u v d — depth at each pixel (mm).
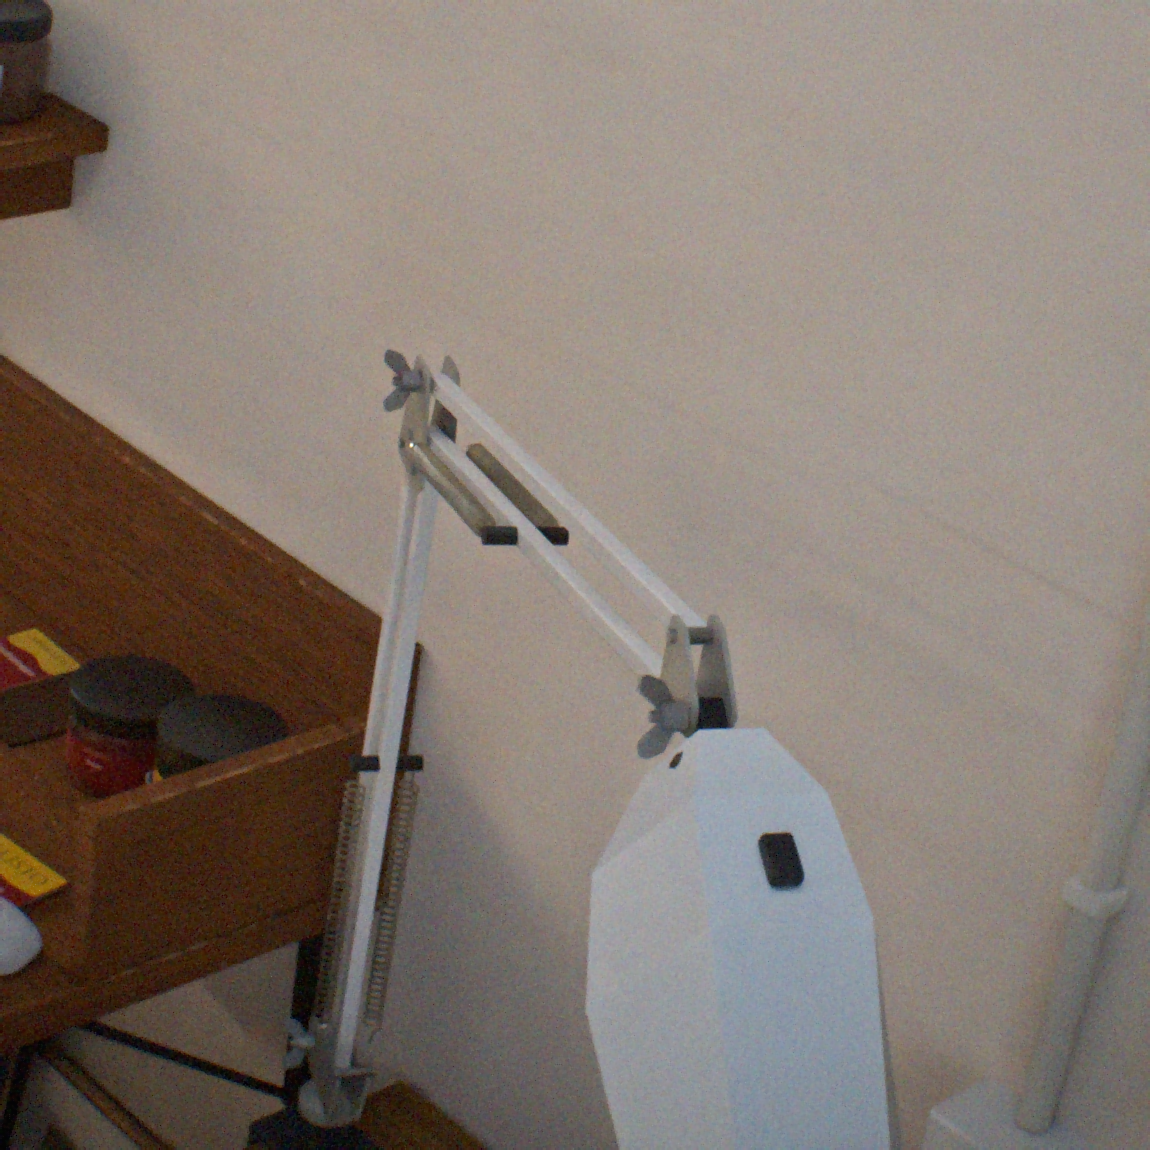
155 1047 1523
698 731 923
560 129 1349
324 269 1492
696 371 1312
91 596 1675
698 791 896
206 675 1604
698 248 1298
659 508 1344
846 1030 863
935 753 1246
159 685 1563
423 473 1245
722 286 1292
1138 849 1174
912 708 1252
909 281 1214
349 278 1478
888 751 1266
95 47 1607
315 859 1485
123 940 1405
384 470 1484
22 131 1578
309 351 1512
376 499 1493
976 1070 1258
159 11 1558
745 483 1302
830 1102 854
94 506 1656
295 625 1536
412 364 1454
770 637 1306
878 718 1267
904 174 1206
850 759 1283
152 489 1611
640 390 1340
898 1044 1290
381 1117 1525
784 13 1239
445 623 1469
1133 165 1122
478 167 1394
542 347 1383
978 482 1205
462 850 1491
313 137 1481
